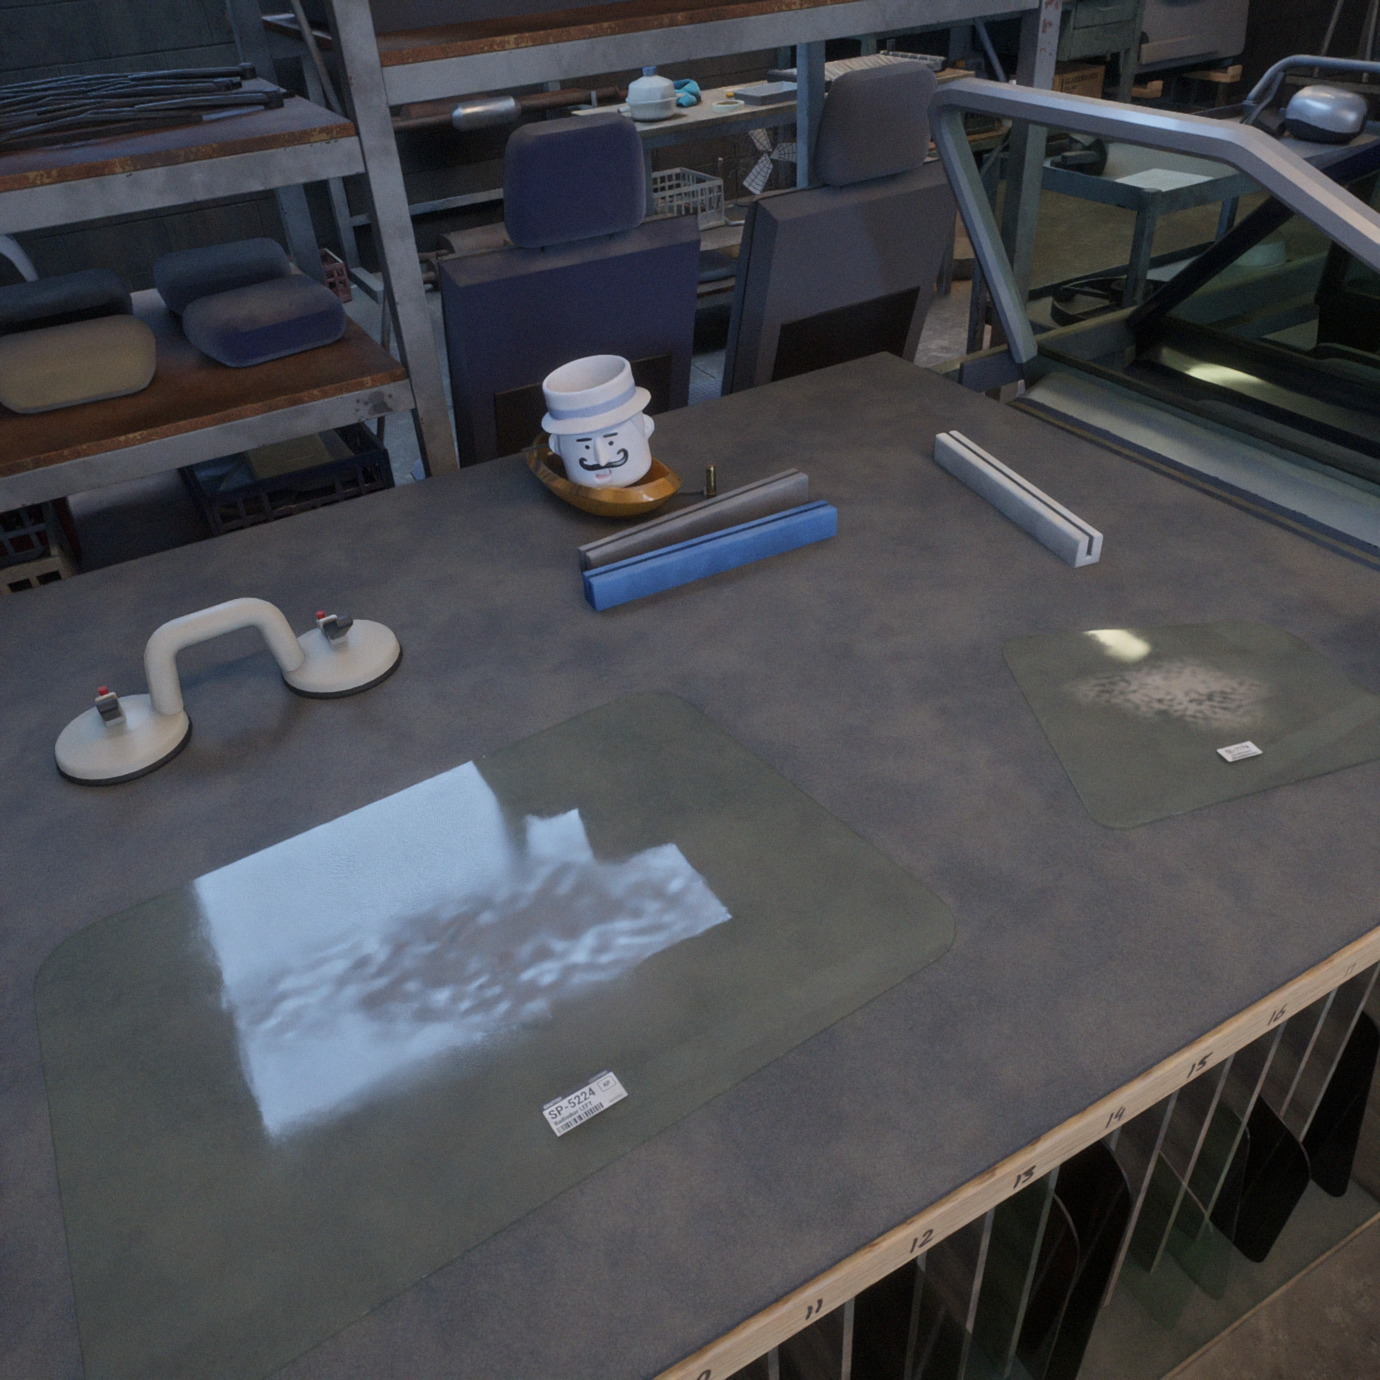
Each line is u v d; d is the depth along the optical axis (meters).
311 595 1.252
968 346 2.887
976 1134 0.682
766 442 1.502
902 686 1.048
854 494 1.365
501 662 1.122
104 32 4.442
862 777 0.949
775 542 1.251
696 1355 0.597
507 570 1.270
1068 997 0.757
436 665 1.125
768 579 1.218
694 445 1.509
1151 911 0.813
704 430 1.546
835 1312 0.967
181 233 4.912
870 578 1.206
